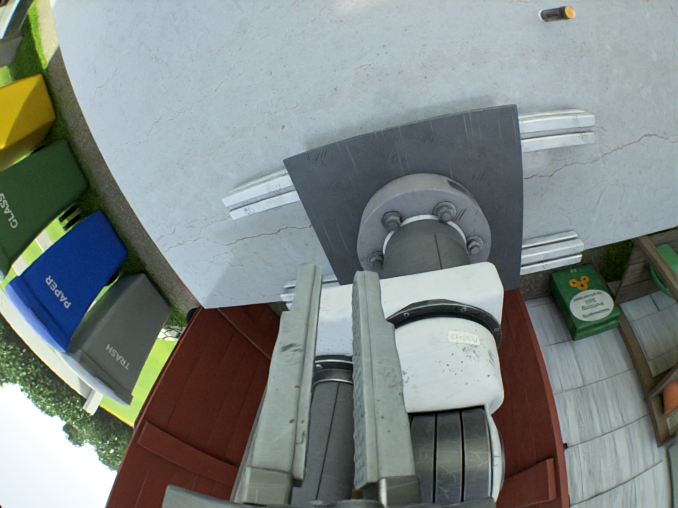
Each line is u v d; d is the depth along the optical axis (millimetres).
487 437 122
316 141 364
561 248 352
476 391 158
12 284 756
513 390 729
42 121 935
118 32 260
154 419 845
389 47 273
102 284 1438
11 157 837
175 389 996
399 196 298
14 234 796
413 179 311
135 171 431
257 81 319
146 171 429
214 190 436
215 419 1114
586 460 629
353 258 419
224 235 494
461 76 278
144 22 256
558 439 418
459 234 300
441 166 312
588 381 907
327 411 228
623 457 519
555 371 1039
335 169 337
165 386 958
